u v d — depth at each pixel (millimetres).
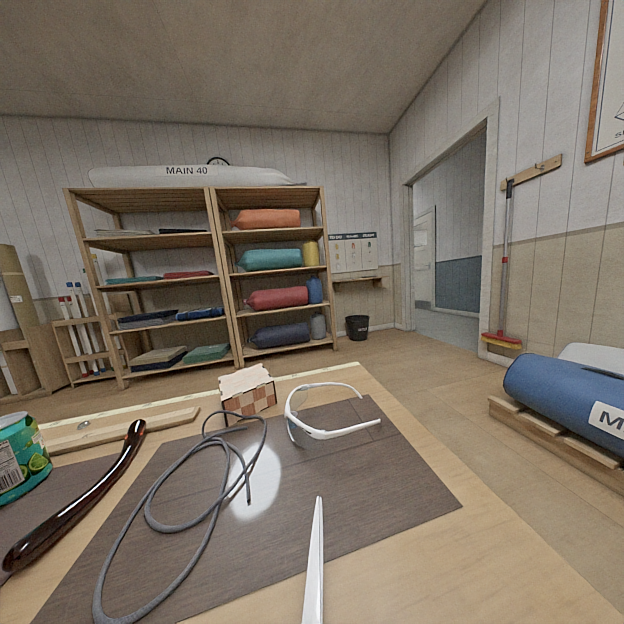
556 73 1047
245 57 1486
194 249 2189
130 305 2124
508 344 1397
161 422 371
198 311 1910
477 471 754
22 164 1789
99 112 1792
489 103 1367
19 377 1787
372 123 2265
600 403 648
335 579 160
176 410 423
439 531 183
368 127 2320
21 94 1570
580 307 1078
